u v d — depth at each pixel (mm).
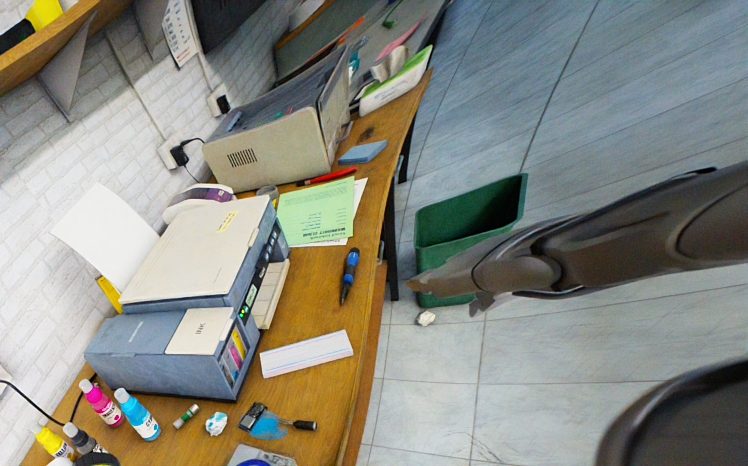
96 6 615
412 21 1111
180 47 1141
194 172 1264
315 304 658
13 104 772
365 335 564
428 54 862
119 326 764
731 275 913
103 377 828
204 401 696
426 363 1131
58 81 788
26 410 924
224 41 1339
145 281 740
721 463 98
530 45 1786
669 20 1455
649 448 106
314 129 798
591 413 845
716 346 846
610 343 912
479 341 1061
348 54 853
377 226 663
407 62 883
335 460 481
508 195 1065
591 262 256
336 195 797
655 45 1417
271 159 925
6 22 726
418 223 1196
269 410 599
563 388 893
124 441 757
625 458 111
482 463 882
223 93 1318
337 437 497
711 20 1370
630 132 1248
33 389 929
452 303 1173
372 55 1151
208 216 763
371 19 1349
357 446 978
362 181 768
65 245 935
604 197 1149
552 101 1498
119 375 784
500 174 1404
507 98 1649
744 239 213
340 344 565
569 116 1408
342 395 526
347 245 687
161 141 1129
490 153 1500
